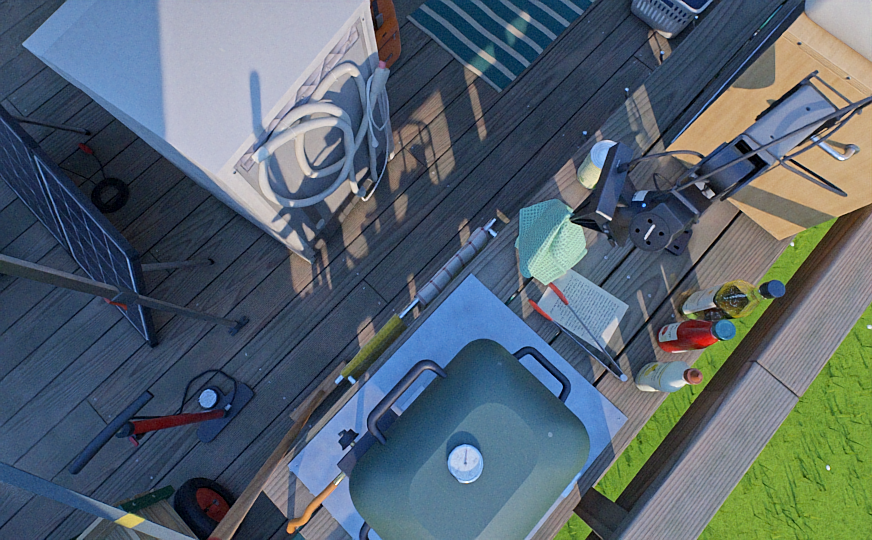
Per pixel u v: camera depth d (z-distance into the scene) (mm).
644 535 765
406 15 2180
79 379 1791
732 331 818
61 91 2080
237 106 1085
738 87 866
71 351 1815
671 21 2168
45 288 1873
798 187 930
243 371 1800
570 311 1032
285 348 1821
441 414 724
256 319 1847
